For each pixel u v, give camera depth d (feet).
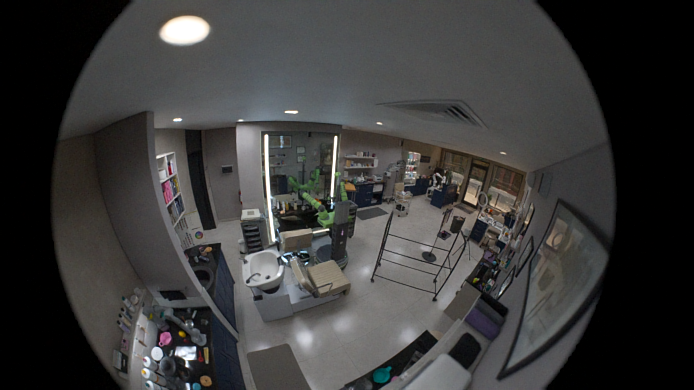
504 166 15.221
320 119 7.468
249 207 9.443
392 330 5.815
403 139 19.756
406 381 1.175
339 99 3.012
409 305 7.086
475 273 5.641
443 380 0.829
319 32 0.767
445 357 1.122
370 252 11.384
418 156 21.391
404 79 1.478
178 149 5.751
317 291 6.592
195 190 10.198
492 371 0.556
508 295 2.099
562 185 1.065
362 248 11.791
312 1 0.437
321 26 0.691
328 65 1.377
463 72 0.868
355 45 0.930
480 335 1.494
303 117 6.758
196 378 1.349
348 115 5.386
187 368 1.402
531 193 5.301
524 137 1.614
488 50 0.432
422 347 3.107
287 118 7.166
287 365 4.108
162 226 2.330
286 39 0.837
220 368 2.199
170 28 0.255
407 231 14.255
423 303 7.090
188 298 3.064
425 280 8.682
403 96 2.165
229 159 11.866
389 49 0.908
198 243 5.996
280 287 5.909
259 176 9.081
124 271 1.548
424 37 0.623
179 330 2.335
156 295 2.485
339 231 8.337
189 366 1.547
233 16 0.434
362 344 5.251
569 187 0.746
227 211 13.283
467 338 1.455
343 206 7.934
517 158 4.608
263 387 2.984
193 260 5.069
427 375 0.969
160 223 2.288
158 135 3.748
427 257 10.616
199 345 2.252
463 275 8.625
